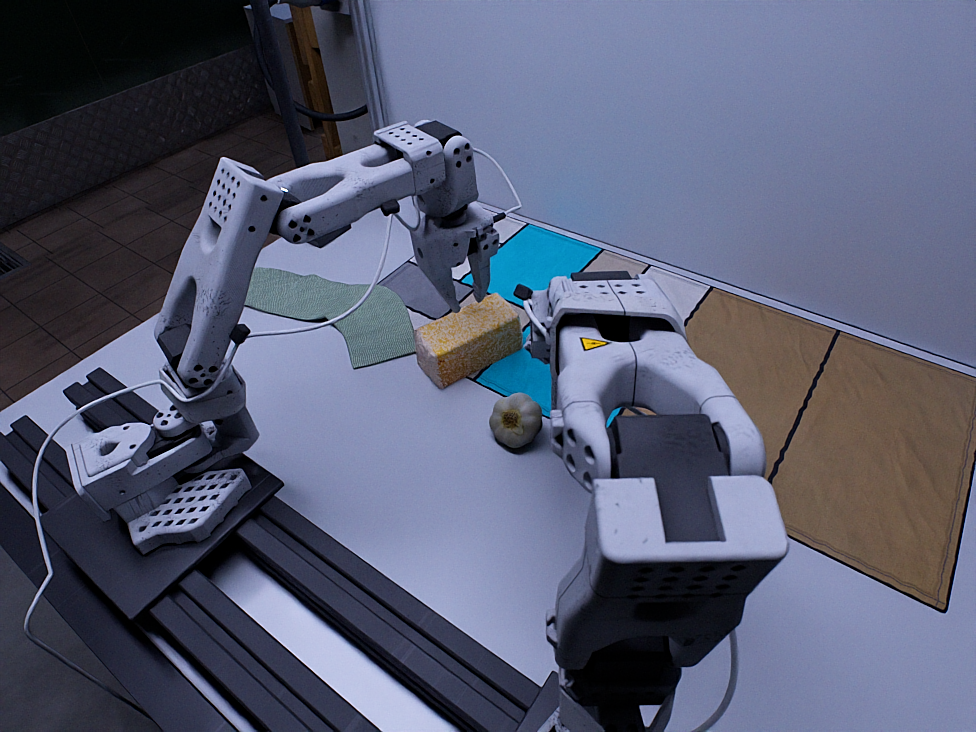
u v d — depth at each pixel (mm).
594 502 169
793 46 523
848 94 520
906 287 589
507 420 534
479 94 750
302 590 429
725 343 634
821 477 512
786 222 622
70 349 1769
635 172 689
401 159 429
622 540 159
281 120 2902
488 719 356
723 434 186
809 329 644
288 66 2625
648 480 169
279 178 413
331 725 358
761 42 536
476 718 357
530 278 727
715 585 171
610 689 268
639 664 254
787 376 597
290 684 374
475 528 493
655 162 667
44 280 2030
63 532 450
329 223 398
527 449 547
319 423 579
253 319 695
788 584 448
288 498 520
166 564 429
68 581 475
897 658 407
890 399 570
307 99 2705
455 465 538
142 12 2386
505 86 721
